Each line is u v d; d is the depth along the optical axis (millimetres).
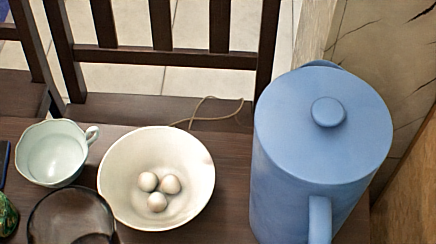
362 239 666
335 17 628
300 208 510
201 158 672
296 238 582
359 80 513
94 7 948
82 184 705
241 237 668
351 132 479
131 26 1846
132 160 691
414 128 815
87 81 1722
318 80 511
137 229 673
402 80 717
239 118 1116
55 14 950
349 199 500
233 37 1820
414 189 814
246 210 687
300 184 469
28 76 1173
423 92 735
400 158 900
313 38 796
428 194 749
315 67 521
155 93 1697
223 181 709
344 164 464
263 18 931
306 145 473
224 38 990
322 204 474
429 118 771
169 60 1040
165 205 666
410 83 721
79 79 1098
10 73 1177
